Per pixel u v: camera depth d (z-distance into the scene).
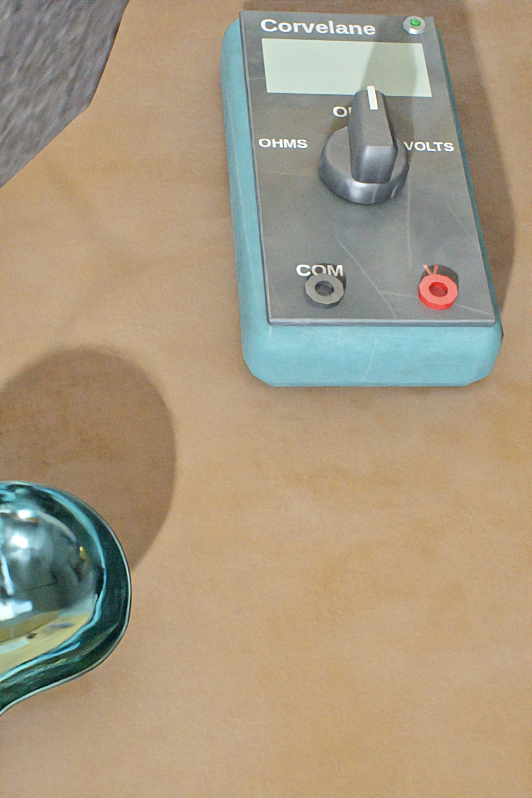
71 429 0.405
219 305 0.437
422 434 0.418
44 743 0.352
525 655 0.381
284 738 0.360
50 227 0.448
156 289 0.438
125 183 0.462
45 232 0.446
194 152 0.473
